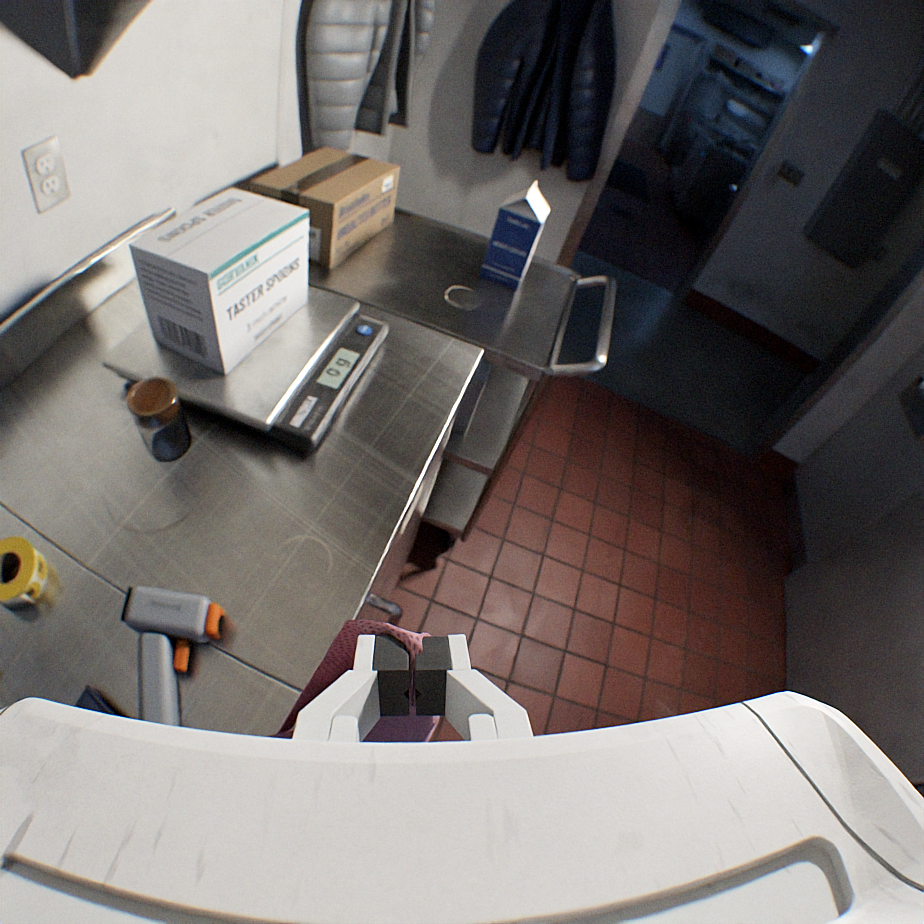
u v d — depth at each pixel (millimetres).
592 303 2750
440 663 117
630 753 78
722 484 2087
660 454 2101
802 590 1657
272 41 775
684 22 4717
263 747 77
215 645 448
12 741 61
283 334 663
